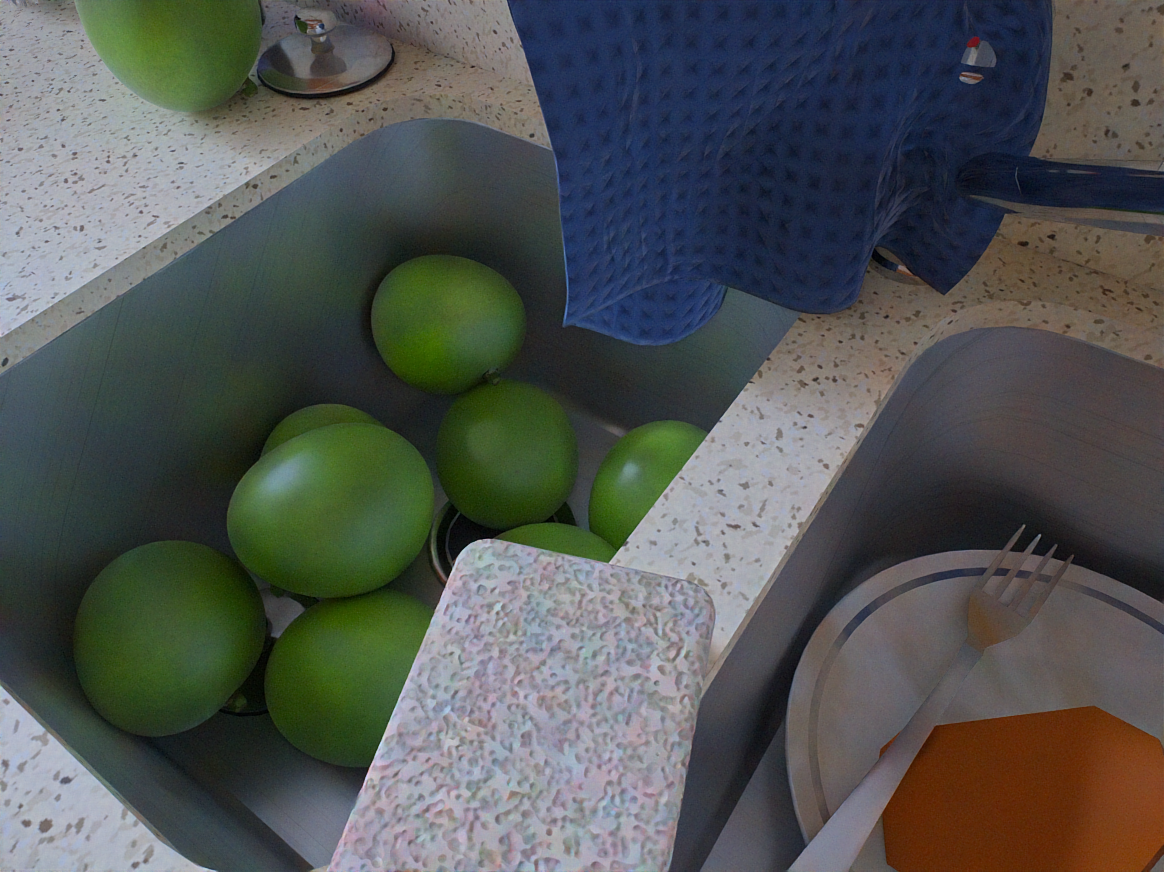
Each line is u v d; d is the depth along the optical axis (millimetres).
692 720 179
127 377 360
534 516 428
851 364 286
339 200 417
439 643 192
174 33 357
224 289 383
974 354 321
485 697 183
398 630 351
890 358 287
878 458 331
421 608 371
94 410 354
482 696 184
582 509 474
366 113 407
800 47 236
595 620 194
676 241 290
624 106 239
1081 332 304
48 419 339
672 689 183
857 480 308
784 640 317
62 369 336
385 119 414
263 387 425
